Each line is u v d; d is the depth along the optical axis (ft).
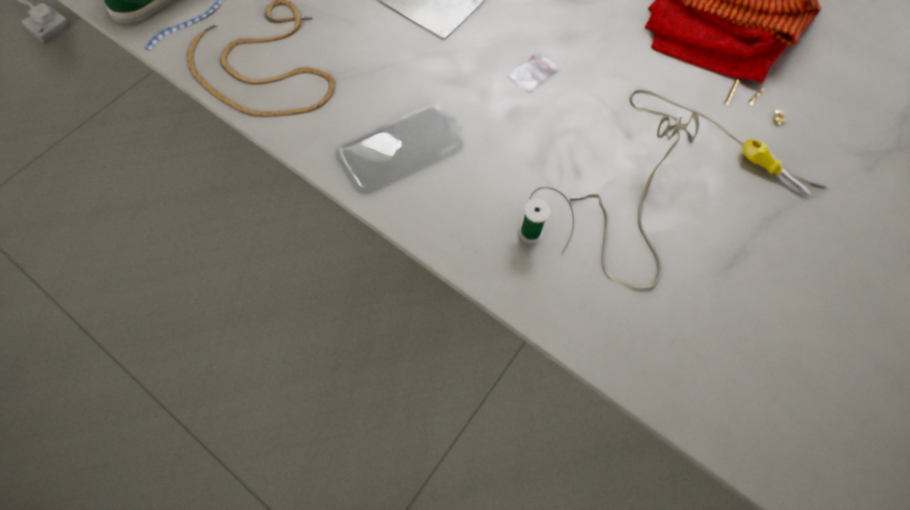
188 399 4.979
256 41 3.595
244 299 5.413
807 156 3.273
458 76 3.500
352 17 3.715
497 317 2.800
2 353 5.132
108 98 6.495
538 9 3.783
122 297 5.399
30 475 4.676
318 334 5.270
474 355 5.208
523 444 4.861
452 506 4.631
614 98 3.444
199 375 5.076
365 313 5.373
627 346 2.736
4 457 4.735
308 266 5.583
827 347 2.753
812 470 2.495
